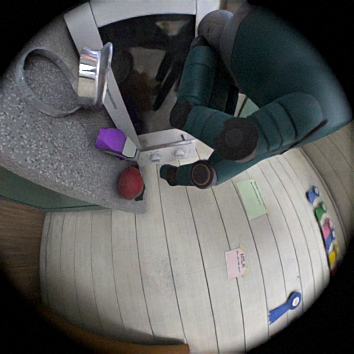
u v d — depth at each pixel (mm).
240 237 327
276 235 293
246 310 149
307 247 203
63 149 84
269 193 404
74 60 72
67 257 293
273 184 426
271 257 249
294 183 405
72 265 276
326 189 308
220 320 149
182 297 229
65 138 87
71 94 87
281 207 353
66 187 86
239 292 205
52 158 69
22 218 238
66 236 352
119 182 202
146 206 436
